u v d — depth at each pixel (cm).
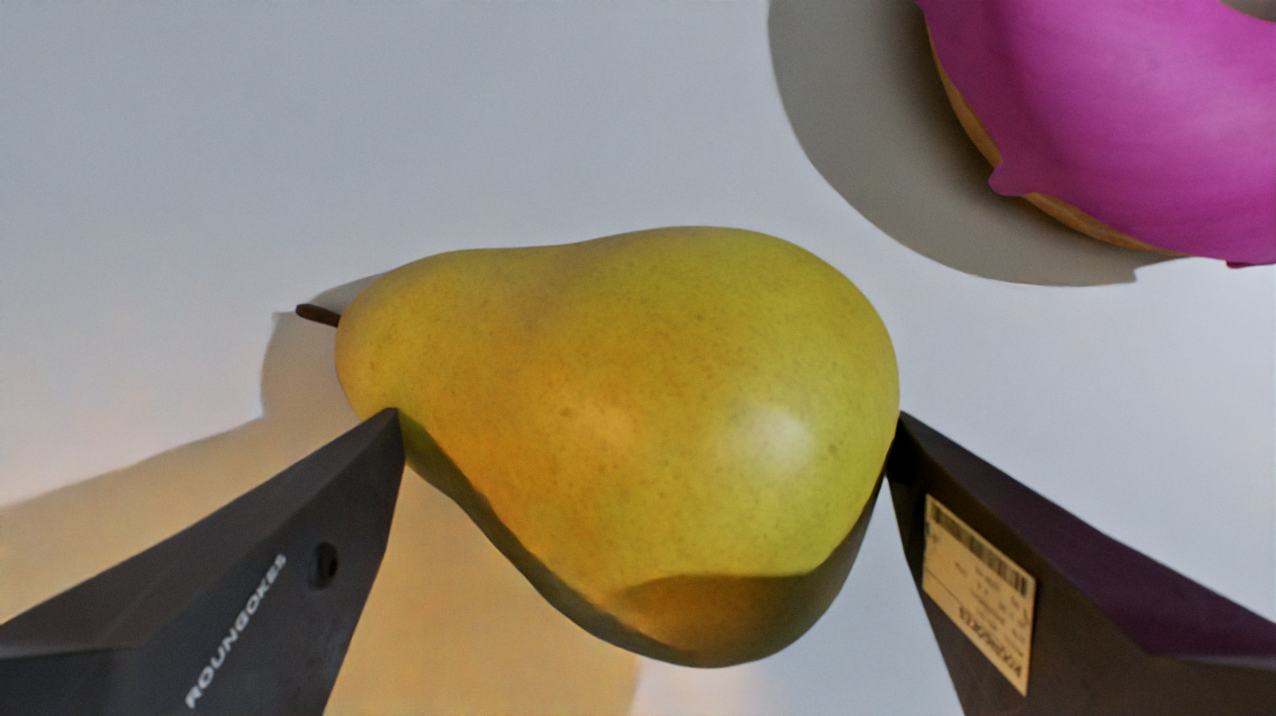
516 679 16.5
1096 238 15.7
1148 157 12.3
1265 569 15.8
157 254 16.6
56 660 6.3
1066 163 12.9
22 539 17.0
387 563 16.6
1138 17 12.0
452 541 16.5
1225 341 15.7
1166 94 12.1
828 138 15.9
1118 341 15.8
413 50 16.3
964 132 15.8
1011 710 9.3
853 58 15.9
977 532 9.8
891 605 16.1
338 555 10.6
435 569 16.5
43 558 16.9
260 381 16.6
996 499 9.7
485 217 16.3
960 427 16.0
